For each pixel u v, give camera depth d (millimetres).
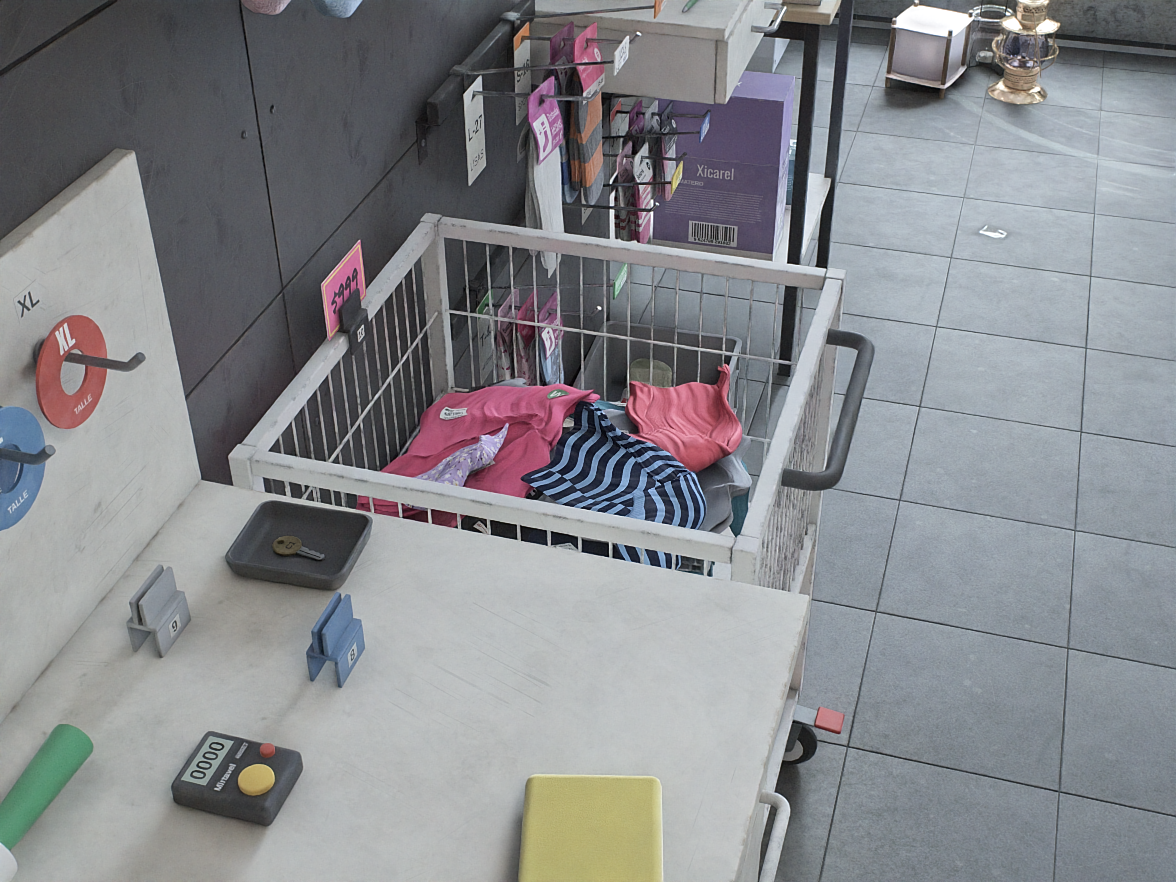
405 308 1811
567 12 2117
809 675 2317
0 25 1063
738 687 1198
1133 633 2383
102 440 1246
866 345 1603
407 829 1088
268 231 1508
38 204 1139
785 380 2968
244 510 1385
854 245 3402
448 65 1907
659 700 1187
